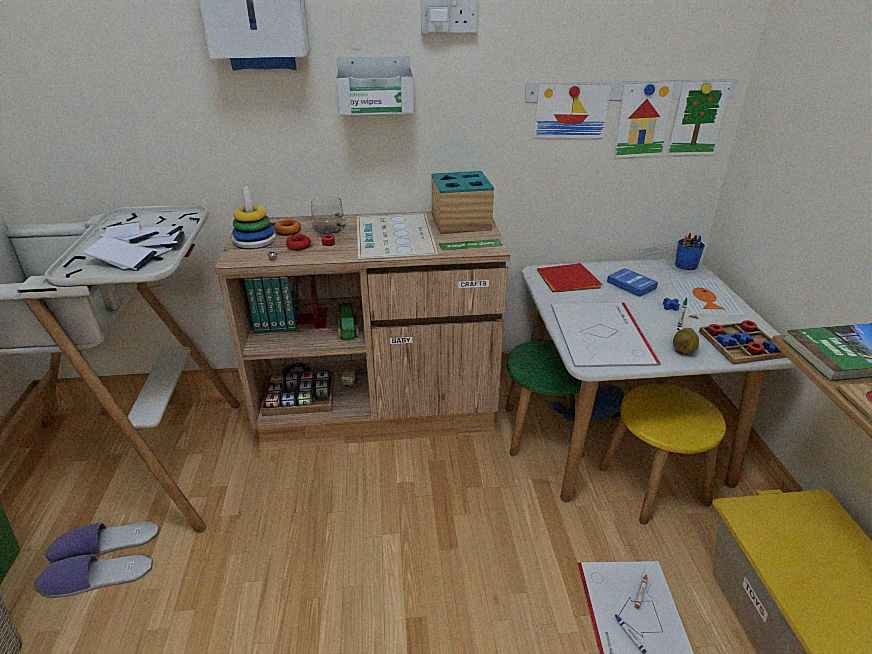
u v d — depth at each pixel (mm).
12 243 1572
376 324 1696
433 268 1620
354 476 1788
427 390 1796
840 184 1405
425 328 1677
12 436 1873
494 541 1591
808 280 1529
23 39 1482
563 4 1567
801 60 1510
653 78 1692
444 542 1588
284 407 1819
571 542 1588
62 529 1625
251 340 1729
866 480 1377
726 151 1830
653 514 1666
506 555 1554
